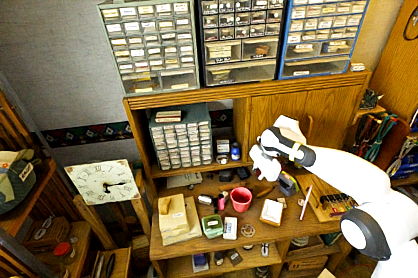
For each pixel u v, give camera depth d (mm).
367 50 1200
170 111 1055
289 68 1013
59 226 1124
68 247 1042
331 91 979
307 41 858
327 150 663
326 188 1213
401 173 1403
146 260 1501
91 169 835
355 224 520
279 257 1249
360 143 1144
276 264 1338
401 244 503
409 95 1067
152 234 1081
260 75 969
